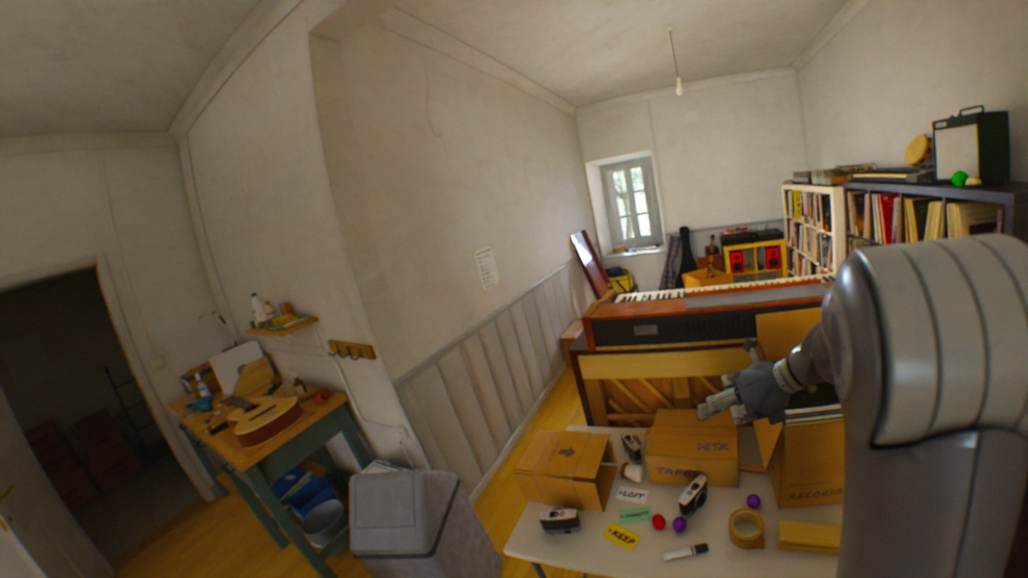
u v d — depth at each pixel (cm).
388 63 147.9
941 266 11.0
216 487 151.6
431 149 179.4
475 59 221.6
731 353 113.0
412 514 89.6
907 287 11.2
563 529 81.1
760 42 282.9
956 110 135.1
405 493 93.0
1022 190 81.9
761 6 212.0
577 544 78.2
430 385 157.5
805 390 95.2
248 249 148.7
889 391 10.6
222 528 124.9
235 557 108.3
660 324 114.1
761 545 67.6
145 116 117.2
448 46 192.1
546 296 302.7
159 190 145.5
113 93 84.0
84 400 129.5
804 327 98.3
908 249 12.8
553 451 98.1
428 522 90.2
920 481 10.2
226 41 106.4
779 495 76.7
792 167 395.3
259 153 127.1
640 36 245.8
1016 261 9.4
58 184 77.6
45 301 107.5
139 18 62.5
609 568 70.2
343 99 122.0
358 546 81.6
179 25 79.9
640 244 510.5
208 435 105.8
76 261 89.2
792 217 341.8
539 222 309.0
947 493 9.3
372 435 154.8
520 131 288.8
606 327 119.1
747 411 50.8
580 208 425.7
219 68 118.5
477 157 223.5
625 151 438.7
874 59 201.4
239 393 143.4
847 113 262.9
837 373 15.3
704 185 426.2
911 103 172.4
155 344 135.8
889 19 170.8
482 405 194.8
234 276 162.4
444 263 182.8
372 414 148.7
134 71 83.2
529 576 122.3
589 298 415.6
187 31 85.7
